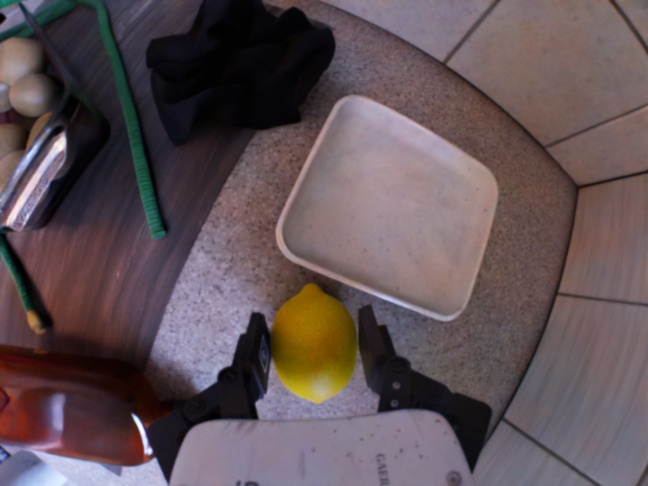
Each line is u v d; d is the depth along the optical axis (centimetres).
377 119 18.2
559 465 12.0
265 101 17.6
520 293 21.3
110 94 15.4
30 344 13.3
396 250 18.7
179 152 16.6
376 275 18.4
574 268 20.8
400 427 7.3
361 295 18.7
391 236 18.6
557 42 11.4
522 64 15.3
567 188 23.2
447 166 19.5
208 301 16.9
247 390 10.5
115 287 15.5
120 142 15.7
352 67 19.1
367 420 7.7
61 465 12.9
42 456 12.4
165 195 16.4
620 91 10.7
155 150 16.3
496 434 19.9
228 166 17.2
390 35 19.8
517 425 18.4
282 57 16.2
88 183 15.1
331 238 17.9
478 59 17.6
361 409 18.5
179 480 5.2
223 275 17.2
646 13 5.3
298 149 18.2
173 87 13.0
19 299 13.3
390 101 19.5
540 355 20.5
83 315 14.8
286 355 13.0
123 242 15.7
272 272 17.7
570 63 12.1
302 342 12.9
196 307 16.8
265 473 5.7
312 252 17.6
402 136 18.8
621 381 11.2
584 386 14.2
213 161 17.0
